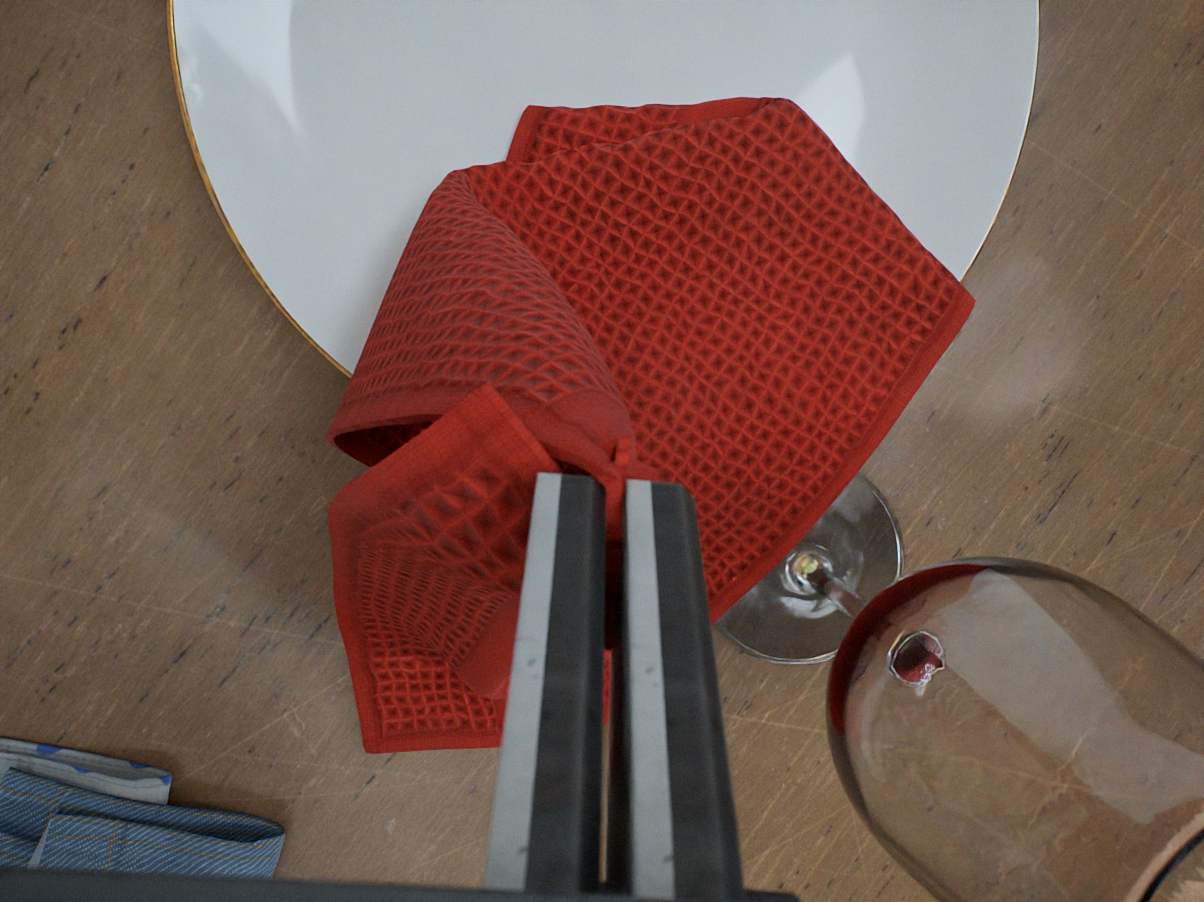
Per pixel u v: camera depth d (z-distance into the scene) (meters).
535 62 0.298
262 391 0.311
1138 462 0.341
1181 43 0.321
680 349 0.300
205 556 0.317
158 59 0.294
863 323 0.299
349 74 0.293
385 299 0.244
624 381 0.297
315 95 0.292
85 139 0.296
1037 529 0.341
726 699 0.340
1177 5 0.319
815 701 0.343
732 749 0.342
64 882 0.054
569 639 0.089
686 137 0.282
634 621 0.092
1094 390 0.335
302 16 0.288
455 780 0.335
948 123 0.304
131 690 0.321
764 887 0.351
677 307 0.300
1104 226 0.328
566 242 0.298
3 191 0.296
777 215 0.292
